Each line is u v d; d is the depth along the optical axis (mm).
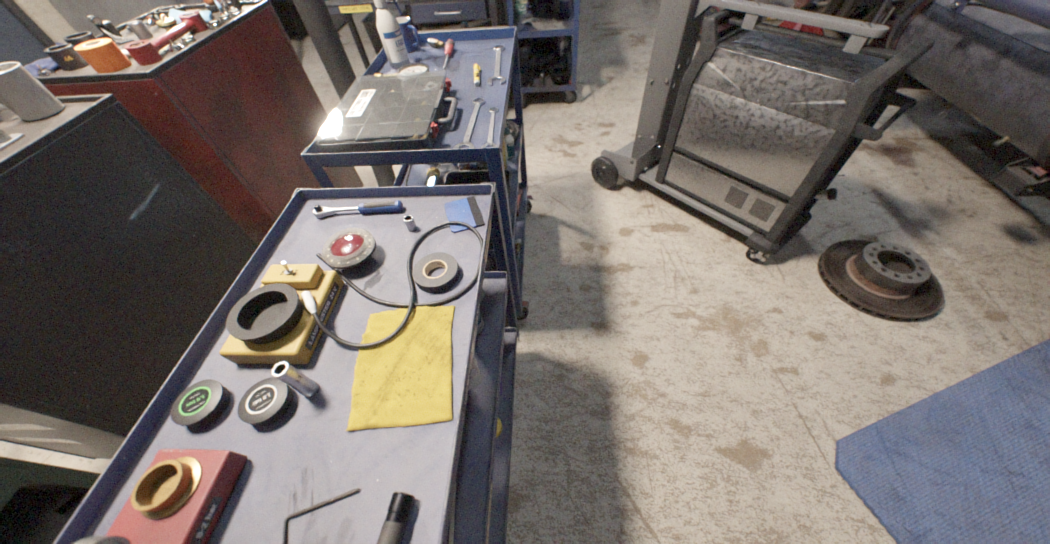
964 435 1152
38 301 716
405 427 503
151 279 919
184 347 1000
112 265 838
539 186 2126
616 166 1966
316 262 717
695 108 1506
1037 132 1299
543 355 1438
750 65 1289
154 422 521
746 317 1491
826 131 1203
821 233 1758
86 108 796
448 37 1362
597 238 1829
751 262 1671
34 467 699
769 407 1261
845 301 1501
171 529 407
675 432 1228
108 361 828
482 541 672
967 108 1551
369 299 645
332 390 544
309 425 513
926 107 2409
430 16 2210
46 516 996
